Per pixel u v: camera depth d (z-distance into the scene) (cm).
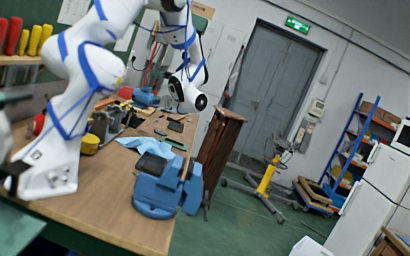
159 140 143.4
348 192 420.1
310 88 402.3
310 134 407.6
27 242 48.7
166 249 67.0
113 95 200.6
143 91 186.2
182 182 84.4
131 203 80.4
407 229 186.9
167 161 122.1
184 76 108.4
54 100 67.3
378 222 189.3
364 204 213.1
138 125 152.9
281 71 408.6
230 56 344.2
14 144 83.2
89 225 64.6
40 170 65.1
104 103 159.5
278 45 399.8
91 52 63.7
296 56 402.5
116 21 67.4
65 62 64.2
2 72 77.3
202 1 370.9
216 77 351.0
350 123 404.3
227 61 345.8
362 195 220.0
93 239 68.9
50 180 66.7
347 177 393.5
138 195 78.7
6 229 49.0
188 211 78.1
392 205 182.5
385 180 198.8
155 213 76.7
